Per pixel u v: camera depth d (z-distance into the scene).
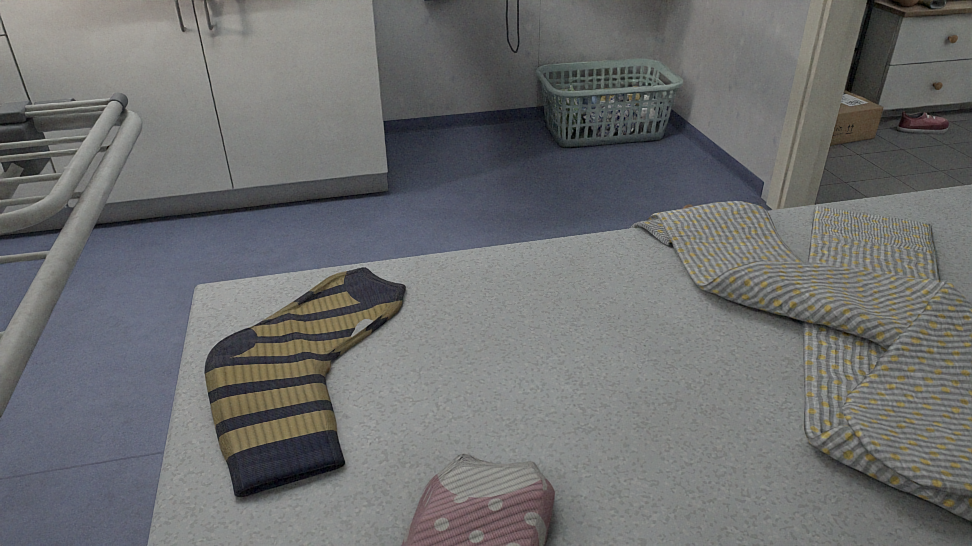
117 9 1.967
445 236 2.251
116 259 2.161
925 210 0.518
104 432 1.559
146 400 1.643
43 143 0.560
